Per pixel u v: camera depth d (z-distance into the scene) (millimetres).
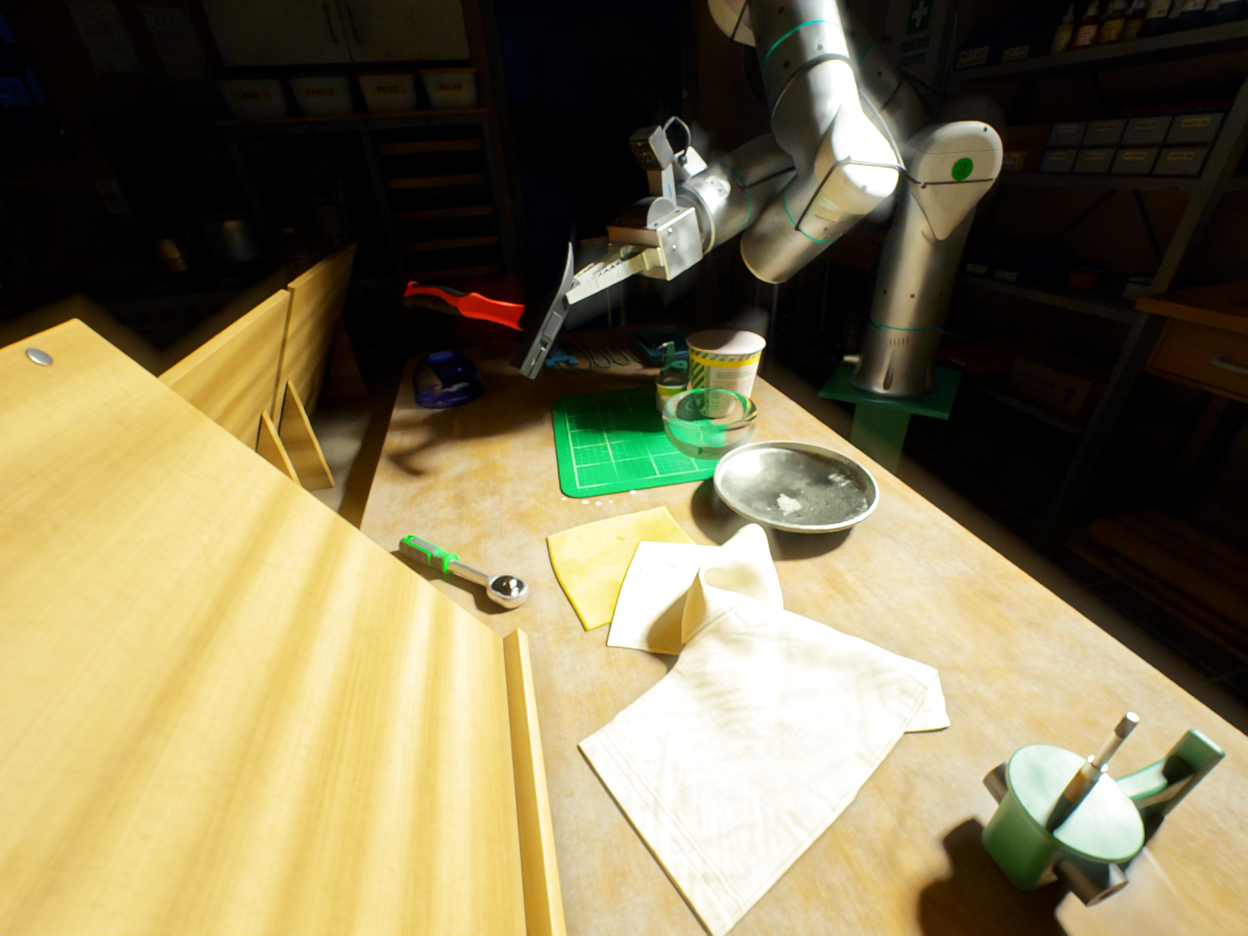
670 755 346
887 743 344
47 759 148
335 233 2071
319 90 1725
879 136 612
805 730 354
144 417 246
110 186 2045
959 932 264
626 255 650
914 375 945
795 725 357
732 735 354
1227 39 1077
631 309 4555
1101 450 1330
